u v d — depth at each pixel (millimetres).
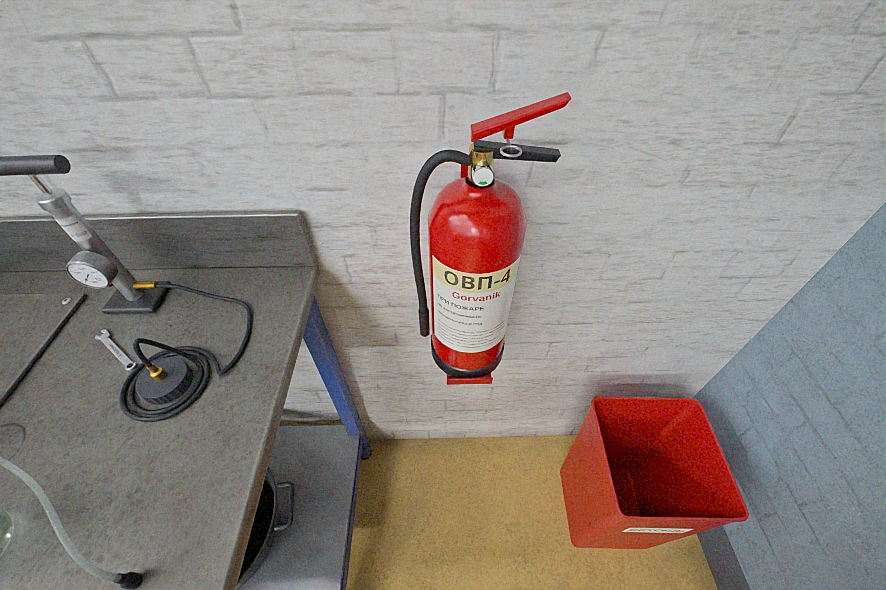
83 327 633
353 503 1091
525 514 1246
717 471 912
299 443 1192
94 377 570
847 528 744
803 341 839
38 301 662
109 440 506
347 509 1067
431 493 1290
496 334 681
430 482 1313
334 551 1000
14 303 659
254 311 656
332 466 1145
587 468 1034
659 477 1148
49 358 592
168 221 646
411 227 563
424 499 1277
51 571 408
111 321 642
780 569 897
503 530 1216
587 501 1033
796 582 855
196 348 597
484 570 1145
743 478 1013
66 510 448
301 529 1034
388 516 1243
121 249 689
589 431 1019
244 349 604
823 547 793
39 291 689
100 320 643
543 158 486
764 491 945
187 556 419
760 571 956
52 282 704
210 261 716
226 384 563
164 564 414
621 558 1162
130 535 432
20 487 465
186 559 417
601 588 1113
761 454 955
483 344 683
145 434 512
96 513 447
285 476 1126
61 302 660
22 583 400
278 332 626
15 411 532
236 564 424
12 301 662
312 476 1126
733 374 1047
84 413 531
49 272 722
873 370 698
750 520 989
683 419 1049
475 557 1167
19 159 472
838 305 761
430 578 1132
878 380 690
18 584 399
